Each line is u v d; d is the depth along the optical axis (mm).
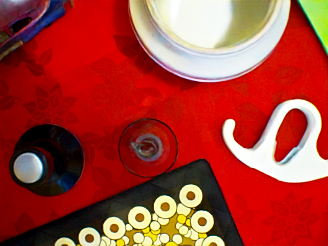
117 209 470
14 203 475
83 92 473
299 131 472
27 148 399
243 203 474
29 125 474
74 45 472
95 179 474
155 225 471
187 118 473
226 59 380
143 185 469
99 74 472
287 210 474
